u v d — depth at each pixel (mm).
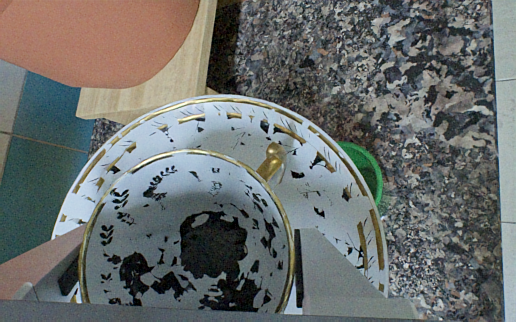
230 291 149
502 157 1073
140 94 419
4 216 468
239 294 145
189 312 67
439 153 360
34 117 504
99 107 459
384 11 427
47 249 113
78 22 297
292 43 489
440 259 339
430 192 357
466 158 346
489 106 346
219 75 549
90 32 308
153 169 123
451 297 327
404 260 356
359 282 94
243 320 65
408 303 82
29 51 308
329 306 82
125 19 317
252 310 127
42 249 113
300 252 113
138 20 325
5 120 472
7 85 474
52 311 68
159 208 143
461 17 378
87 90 484
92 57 331
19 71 488
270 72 498
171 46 381
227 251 155
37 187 505
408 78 394
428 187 359
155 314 66
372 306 82
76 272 111
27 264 105
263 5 533
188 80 380
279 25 509
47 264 105
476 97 353
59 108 535
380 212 333
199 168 129
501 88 1115
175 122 170
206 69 389
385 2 429
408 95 390
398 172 378
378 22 428
